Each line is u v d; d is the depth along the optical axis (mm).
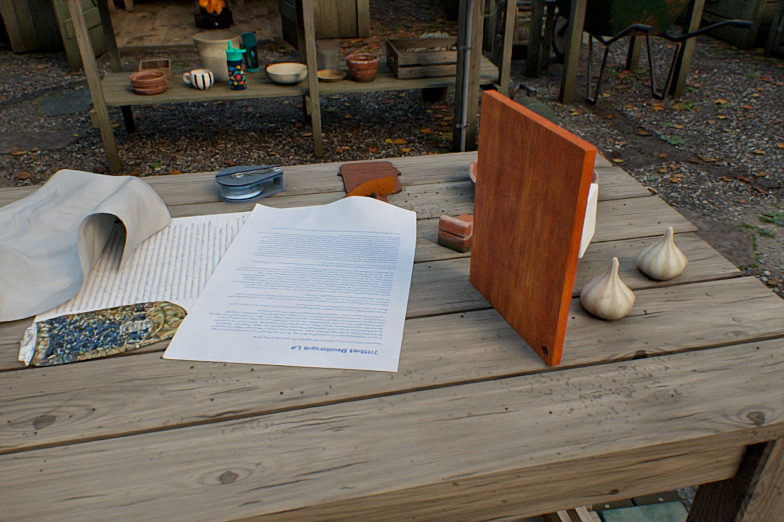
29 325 625
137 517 445
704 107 3735
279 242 759
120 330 613
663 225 802
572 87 3736
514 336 614
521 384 558
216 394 546
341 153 3131
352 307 650
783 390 554
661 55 4708
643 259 695
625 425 519
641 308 654
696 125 3489
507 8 2922
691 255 742
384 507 476
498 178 590
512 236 589
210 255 734
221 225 794
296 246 751
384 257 732
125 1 5850
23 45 4604
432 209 836
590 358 589
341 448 497
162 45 4841
